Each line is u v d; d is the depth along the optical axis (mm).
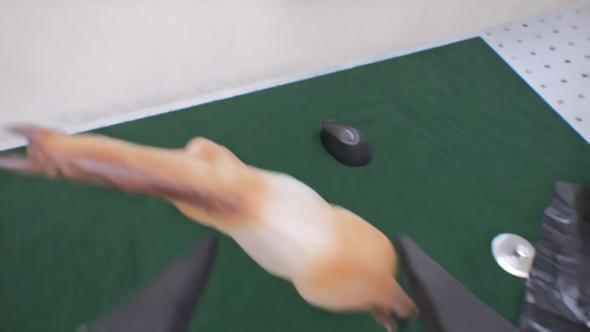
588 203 511
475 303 124
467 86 703
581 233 497
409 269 149
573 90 680
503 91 688
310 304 477
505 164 590
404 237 164
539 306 448
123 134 683
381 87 716
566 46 755
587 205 511
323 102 701
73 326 479
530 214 535
